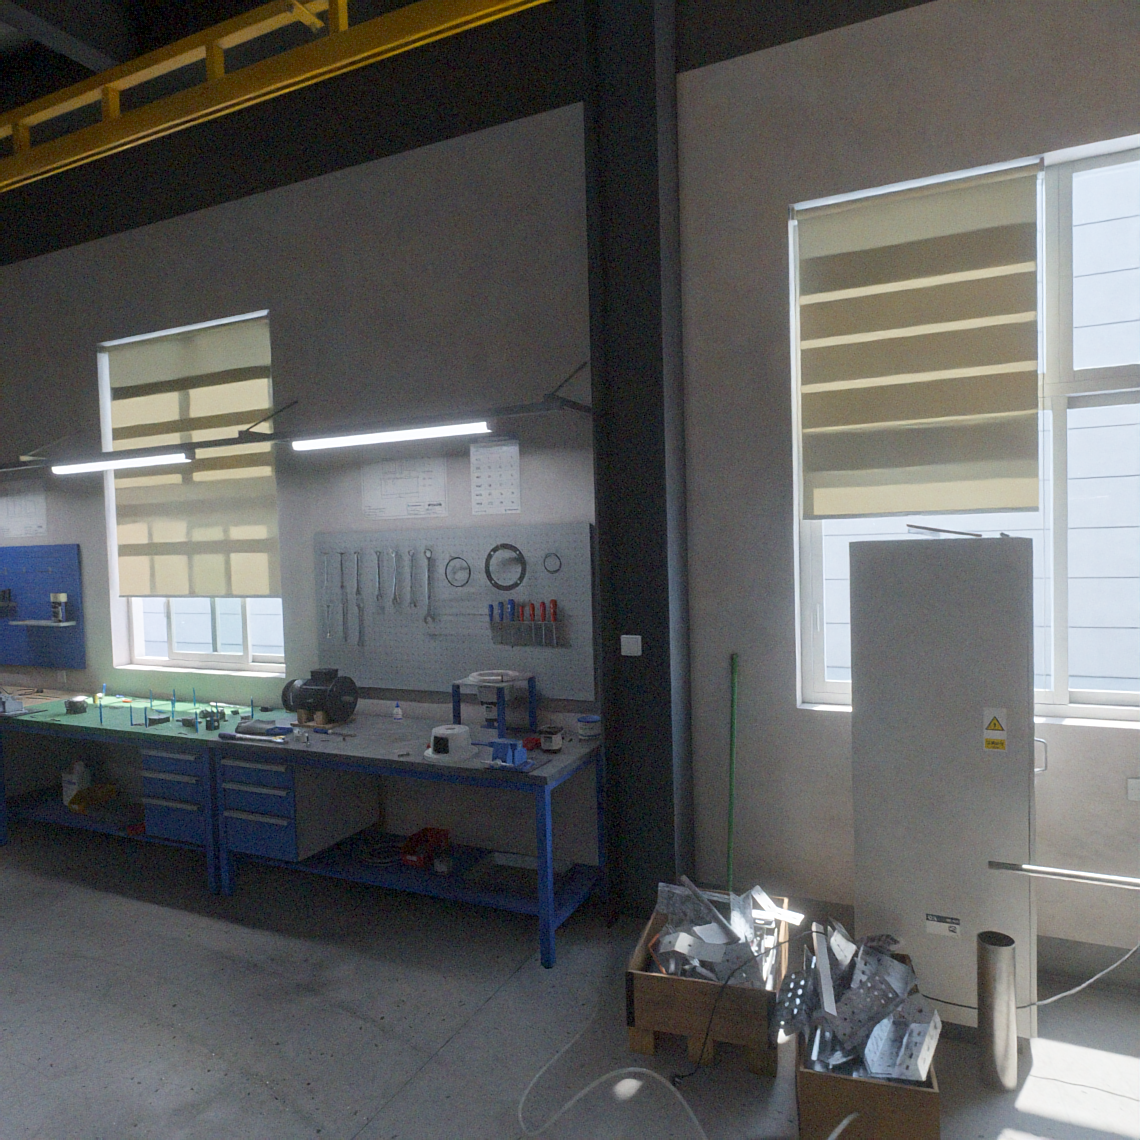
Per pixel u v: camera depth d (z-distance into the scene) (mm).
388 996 3282
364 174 4554
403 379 4510
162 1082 2790
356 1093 2704
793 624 3666
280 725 4509
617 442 3819
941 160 3320
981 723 2793
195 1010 3223
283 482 4923
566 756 3679
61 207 5673
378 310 4559
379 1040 2991
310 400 4802
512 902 3703
